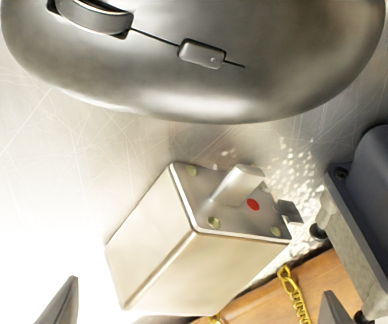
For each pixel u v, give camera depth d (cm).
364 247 22.3
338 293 31.2
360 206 23.1
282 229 22.4
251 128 21.6
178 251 20.7
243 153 22.5
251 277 23.4
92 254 24.7
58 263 24.5
